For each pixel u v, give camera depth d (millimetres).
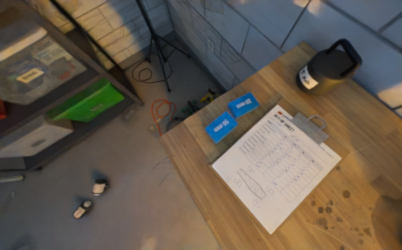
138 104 1475
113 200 1229
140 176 1266
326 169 346
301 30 465
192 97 1440
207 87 1457
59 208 1252
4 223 1259
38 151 1292
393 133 360
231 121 356
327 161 351
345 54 348
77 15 1039
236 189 352
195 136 405
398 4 284
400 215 312
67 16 1004
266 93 422
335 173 346
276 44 576
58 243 1173
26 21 678
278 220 325
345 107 389
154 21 1390
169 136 412
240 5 617
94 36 1205
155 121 1395
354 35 364
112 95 1244
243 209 343
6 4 508
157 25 1440
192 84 1483
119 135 1396
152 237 1123
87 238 1164
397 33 305
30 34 640
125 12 1193
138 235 1136
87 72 943
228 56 942
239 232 330
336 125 378
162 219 1152
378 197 325
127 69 1618
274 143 374
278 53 593
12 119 892
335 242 309
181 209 1160
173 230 1123
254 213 334
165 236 1117
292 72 434
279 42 559
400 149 348
